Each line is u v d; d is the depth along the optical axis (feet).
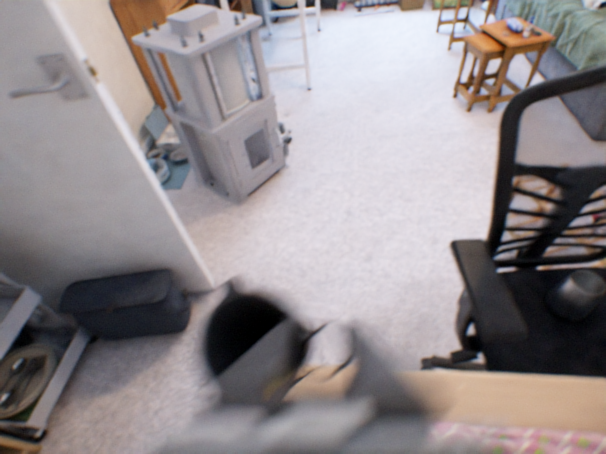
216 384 0.360
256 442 0.312
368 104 8.370
